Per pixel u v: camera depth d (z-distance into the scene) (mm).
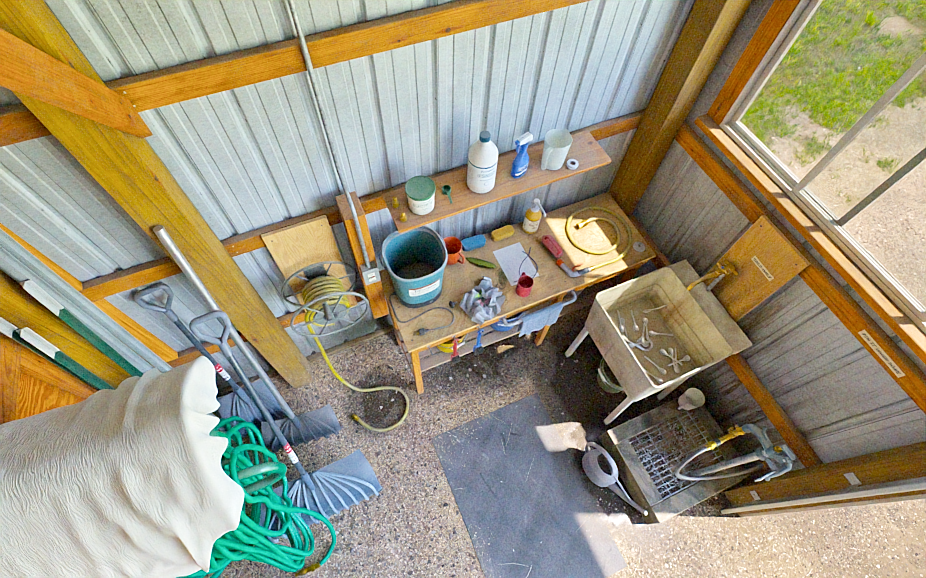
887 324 1693
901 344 1759
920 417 1785
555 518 2733
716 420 2961
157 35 1255
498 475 2843
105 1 1152
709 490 2643
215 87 1391
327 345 3153
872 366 1892
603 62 2006
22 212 1519
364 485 2600
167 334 2350
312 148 1765
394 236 2259
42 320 1692
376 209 2140
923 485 1593
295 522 2461
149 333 2257
